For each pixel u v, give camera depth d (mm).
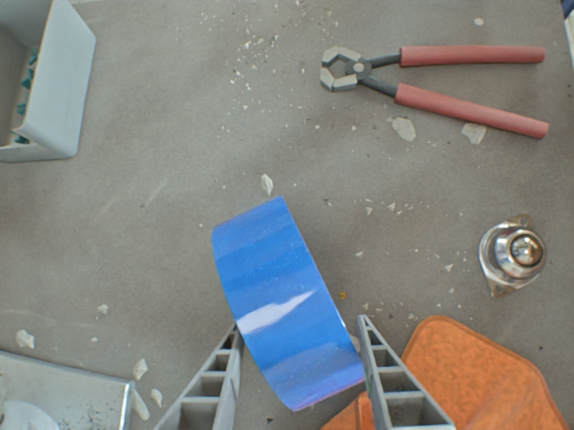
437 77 337
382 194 319
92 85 383
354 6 365
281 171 335
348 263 310
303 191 328
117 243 339
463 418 269
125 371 312
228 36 375
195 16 386
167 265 328
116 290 329
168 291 323
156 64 378
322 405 288
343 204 321
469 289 293
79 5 414
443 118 327
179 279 324
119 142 363
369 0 365
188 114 360
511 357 274
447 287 296
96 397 294
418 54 327
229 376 164
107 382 296
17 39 385
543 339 278
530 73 327
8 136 376
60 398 298
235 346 182
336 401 287
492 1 349
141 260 332
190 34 382
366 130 334
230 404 161
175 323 316
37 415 287
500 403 252
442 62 330
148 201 344
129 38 391
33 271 344
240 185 336
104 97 377
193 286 321
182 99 364
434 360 281
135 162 355
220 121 354
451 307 292
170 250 331
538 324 281
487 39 340
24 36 388
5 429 258
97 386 296
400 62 337
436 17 351
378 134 331
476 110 309
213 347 308
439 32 347
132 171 353
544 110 318
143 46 386
